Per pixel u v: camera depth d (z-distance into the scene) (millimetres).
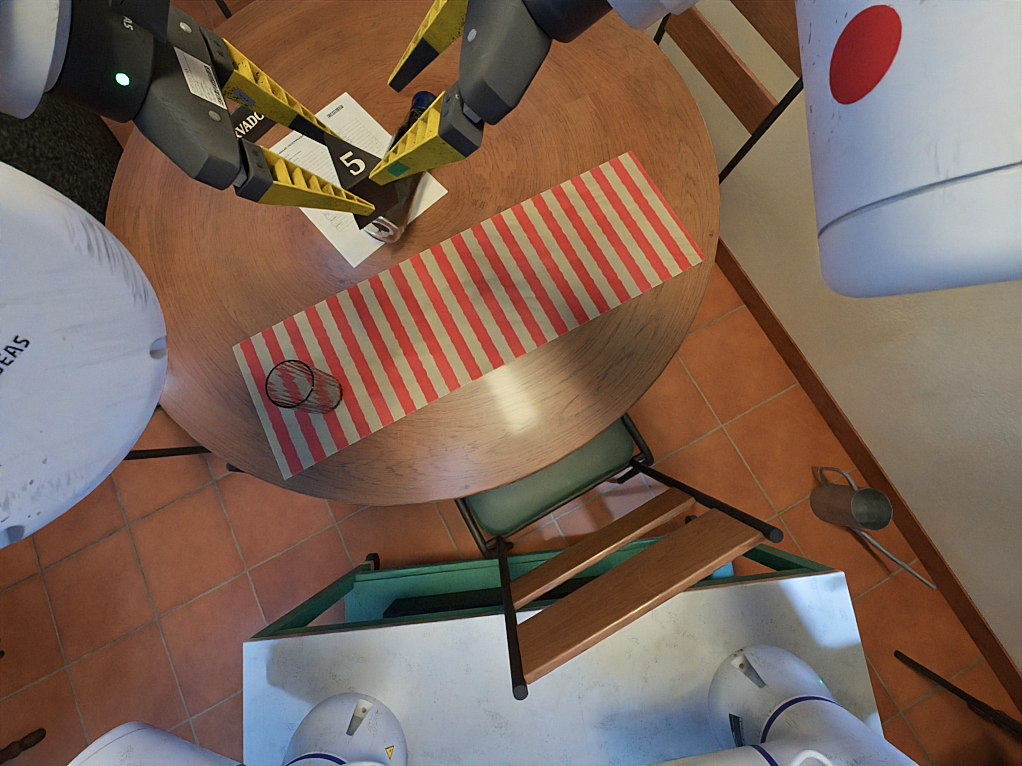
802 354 1267
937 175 89
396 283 636
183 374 618
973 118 82
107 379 107
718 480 1281
